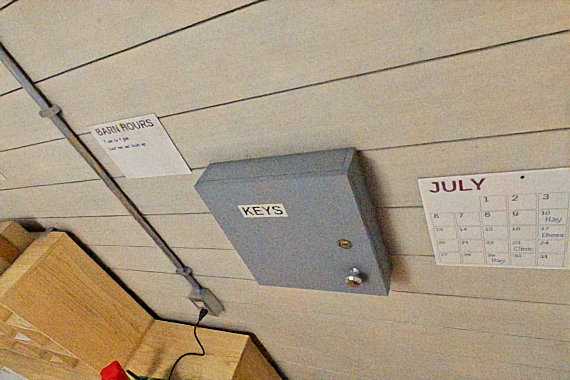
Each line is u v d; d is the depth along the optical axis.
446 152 0.573
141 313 1.487
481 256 0.695
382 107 0.557
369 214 0.670
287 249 0.765
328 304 1.016
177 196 0.907
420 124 0.555
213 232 0.964
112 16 0.609
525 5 0.412
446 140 0.559
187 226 0.987
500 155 0.546
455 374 1.046
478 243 0.675
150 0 0.566
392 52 0.496
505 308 0.776
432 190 0.628
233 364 1.243
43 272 1.168
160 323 1.515
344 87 0.556
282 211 0.685
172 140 0.771
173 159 0.809
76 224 1.218
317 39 0.519
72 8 0.626
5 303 1.071
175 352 1.372
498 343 0.871
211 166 0.764
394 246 0.762
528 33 0.429
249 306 1.198
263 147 0.697
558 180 0.539
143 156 0.838
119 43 0.643
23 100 0.851
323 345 1.214
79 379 1.446
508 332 0.829
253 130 0.676
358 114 0.579
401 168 0.622
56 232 1.255
